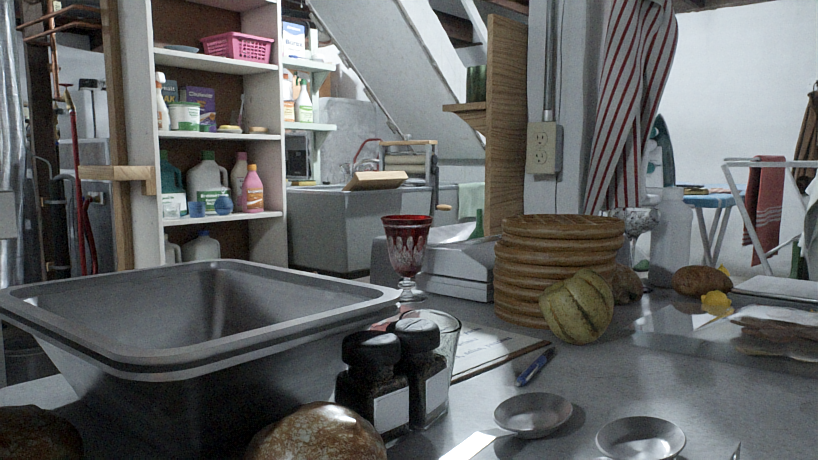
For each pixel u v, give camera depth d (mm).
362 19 4647
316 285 640
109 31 2293
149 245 2338
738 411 570
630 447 488
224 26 2717
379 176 2657
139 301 665
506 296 881
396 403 493
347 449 393
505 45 1311
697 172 5288
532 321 843
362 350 478
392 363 486
